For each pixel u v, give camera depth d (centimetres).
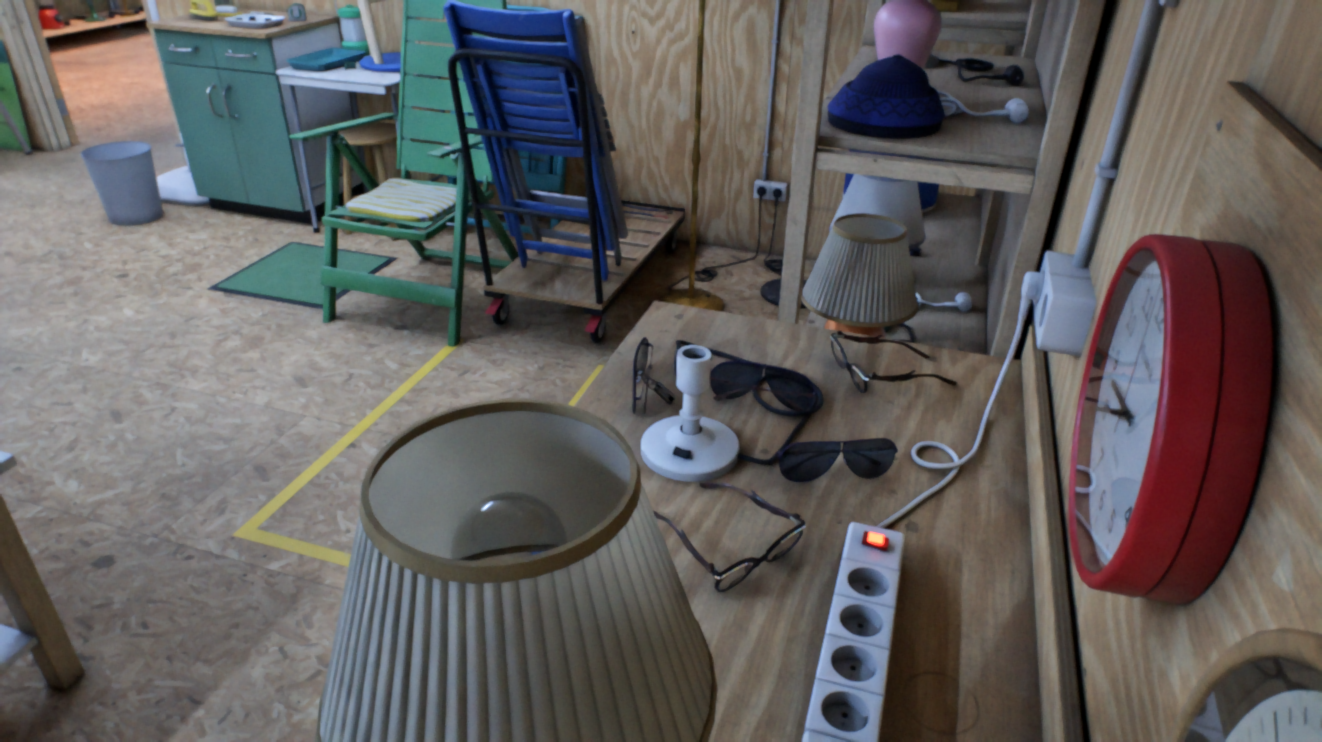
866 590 85.6
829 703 73.7
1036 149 135.7
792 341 134.4
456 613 37.0
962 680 79.5
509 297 343.7
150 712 176.6
